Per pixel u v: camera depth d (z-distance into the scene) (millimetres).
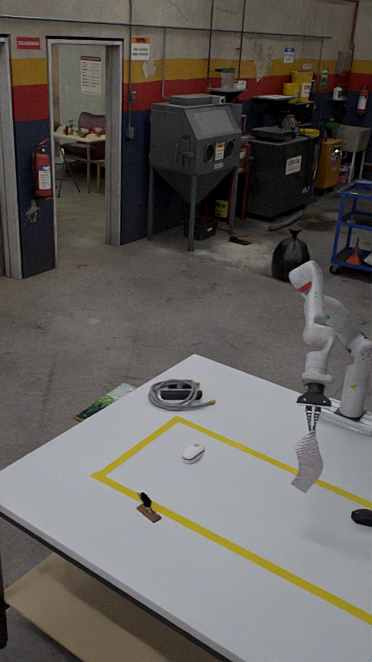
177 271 6411
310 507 2150
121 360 4640
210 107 6837
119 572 1849
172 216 7716
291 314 5581
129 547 1940
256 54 8243
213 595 1792
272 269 6368
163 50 6711
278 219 8435
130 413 2611
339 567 1913
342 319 2384
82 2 5630
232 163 7195
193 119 6542
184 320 5340
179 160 6660
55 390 4211
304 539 2012
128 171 6800
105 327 5131
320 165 9618
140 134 6790
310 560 1932
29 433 3757
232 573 1869
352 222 6370
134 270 6368
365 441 2523
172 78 6967
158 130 6689
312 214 8773
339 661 1624
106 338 4952
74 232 7411
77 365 4535
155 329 5149
